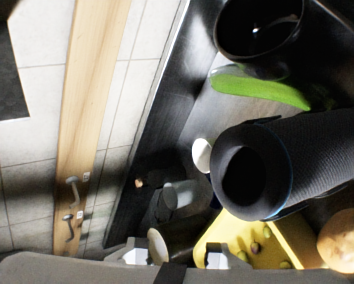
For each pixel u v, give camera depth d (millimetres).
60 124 511
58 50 425
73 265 175
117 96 544
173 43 486
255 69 363
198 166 542
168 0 446
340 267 325
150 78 549
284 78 372
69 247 839
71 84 457
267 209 218
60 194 643
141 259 219
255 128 218
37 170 585
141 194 793
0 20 351
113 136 617
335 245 324
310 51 343
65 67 443
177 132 667
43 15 376
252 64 348
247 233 543
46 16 379
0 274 151
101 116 535
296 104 388
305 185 220
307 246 402
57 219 707
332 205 401
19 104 273
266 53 329
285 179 204
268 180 212
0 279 146
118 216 826
